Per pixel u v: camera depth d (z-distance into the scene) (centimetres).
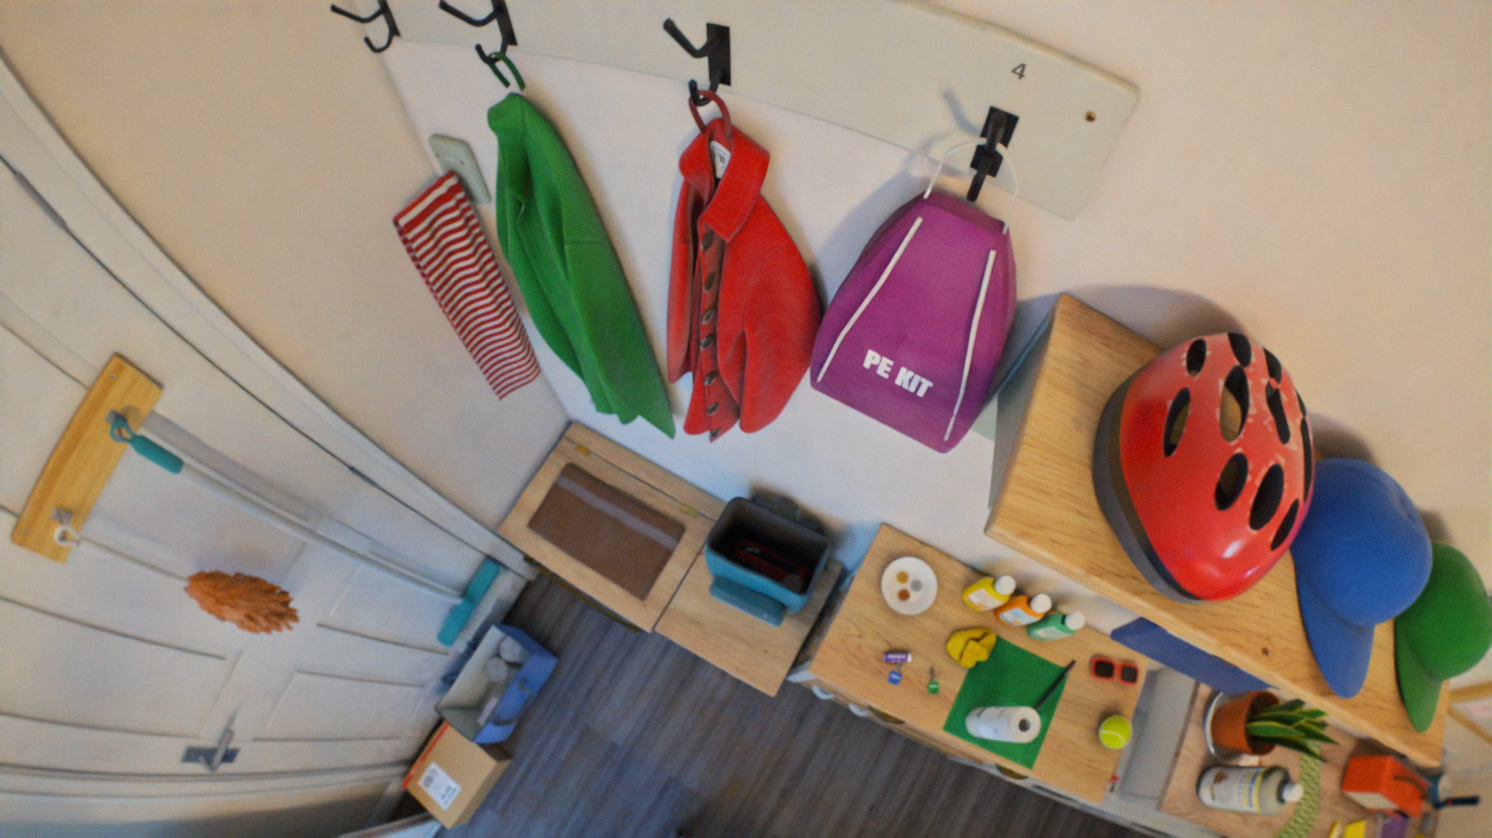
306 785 103.8
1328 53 16.6
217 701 74.4
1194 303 36.6
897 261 43.6
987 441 68.8
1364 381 29.4
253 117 48.7
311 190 62.6
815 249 57.3
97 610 47.5
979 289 41.3
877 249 43.9
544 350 127.8
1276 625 30.8
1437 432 25.9
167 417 54.2
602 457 157.9
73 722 43.1
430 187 72.9
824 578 142.6
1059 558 34.3
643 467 156.4
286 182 58.2
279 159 55.4
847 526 120.5
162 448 50.5
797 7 33.5
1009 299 43.2
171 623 61.9
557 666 175.2
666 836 151.4
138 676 56.1
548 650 177.4
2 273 25.5
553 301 84.1
